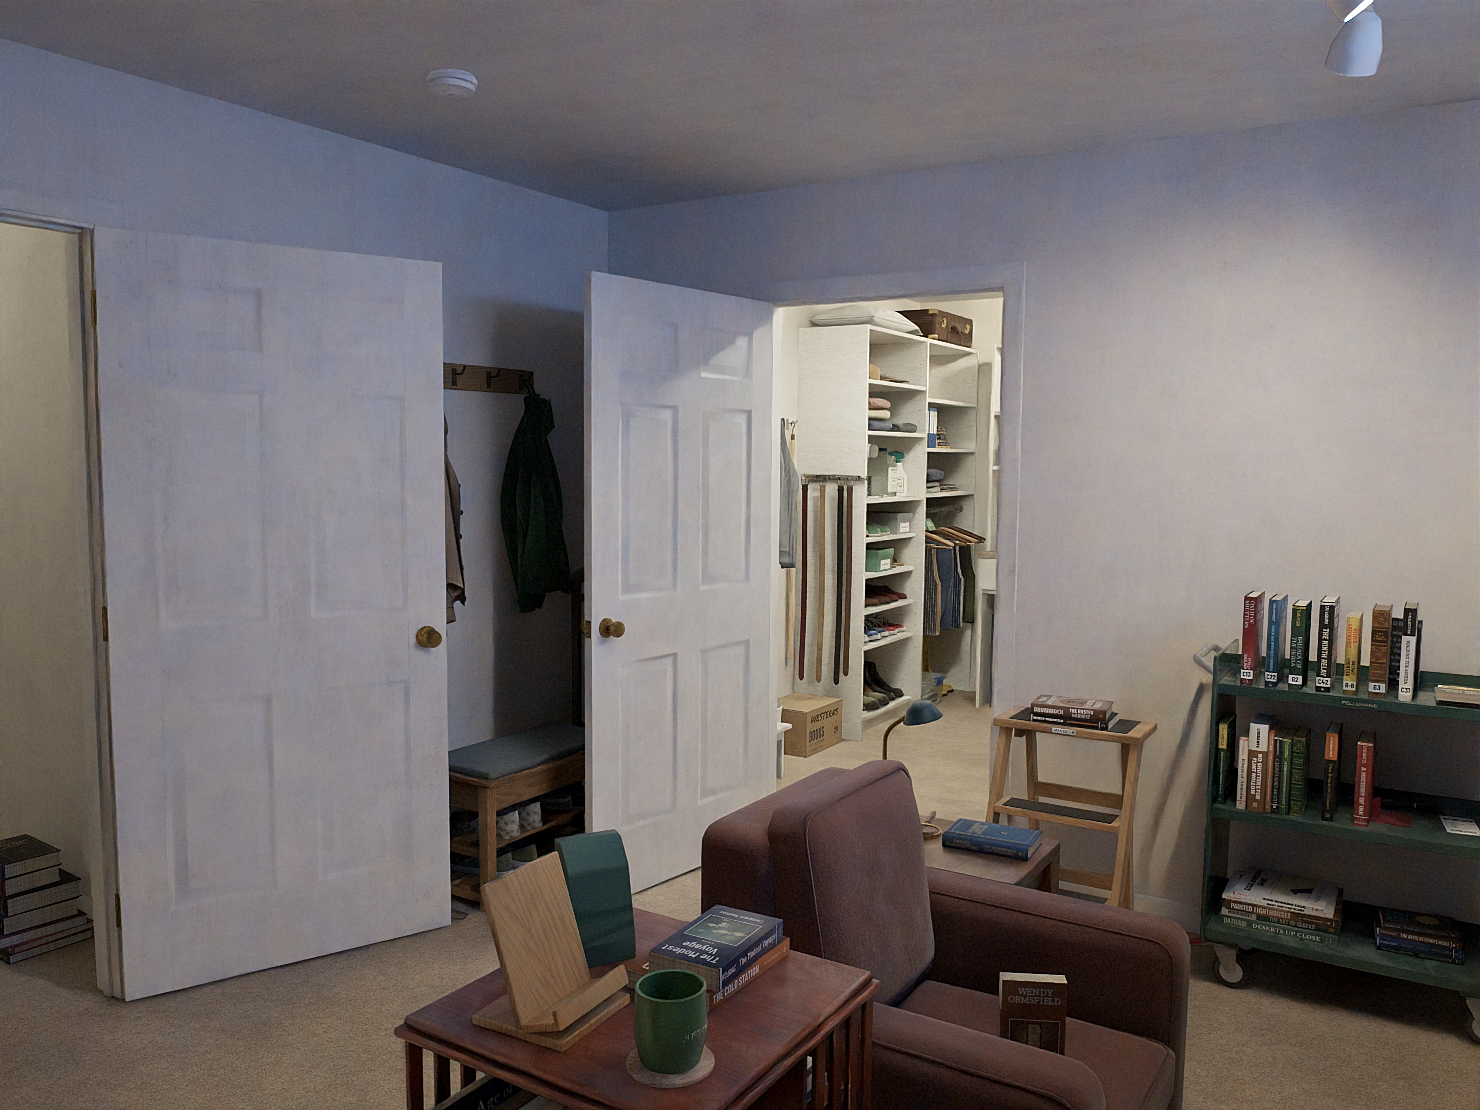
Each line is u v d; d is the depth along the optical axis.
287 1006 2.992
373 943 3.389
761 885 1.947
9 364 3.532
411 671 3.372
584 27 2.576
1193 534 3.454
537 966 1.376
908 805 2.198
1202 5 2.404
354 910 3.322
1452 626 3.106
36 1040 2.789
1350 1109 2.550
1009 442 3.730
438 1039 1.356
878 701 6.245
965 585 6.993
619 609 3.645
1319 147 3.200
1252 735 3.064
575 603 4.253
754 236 4.203
